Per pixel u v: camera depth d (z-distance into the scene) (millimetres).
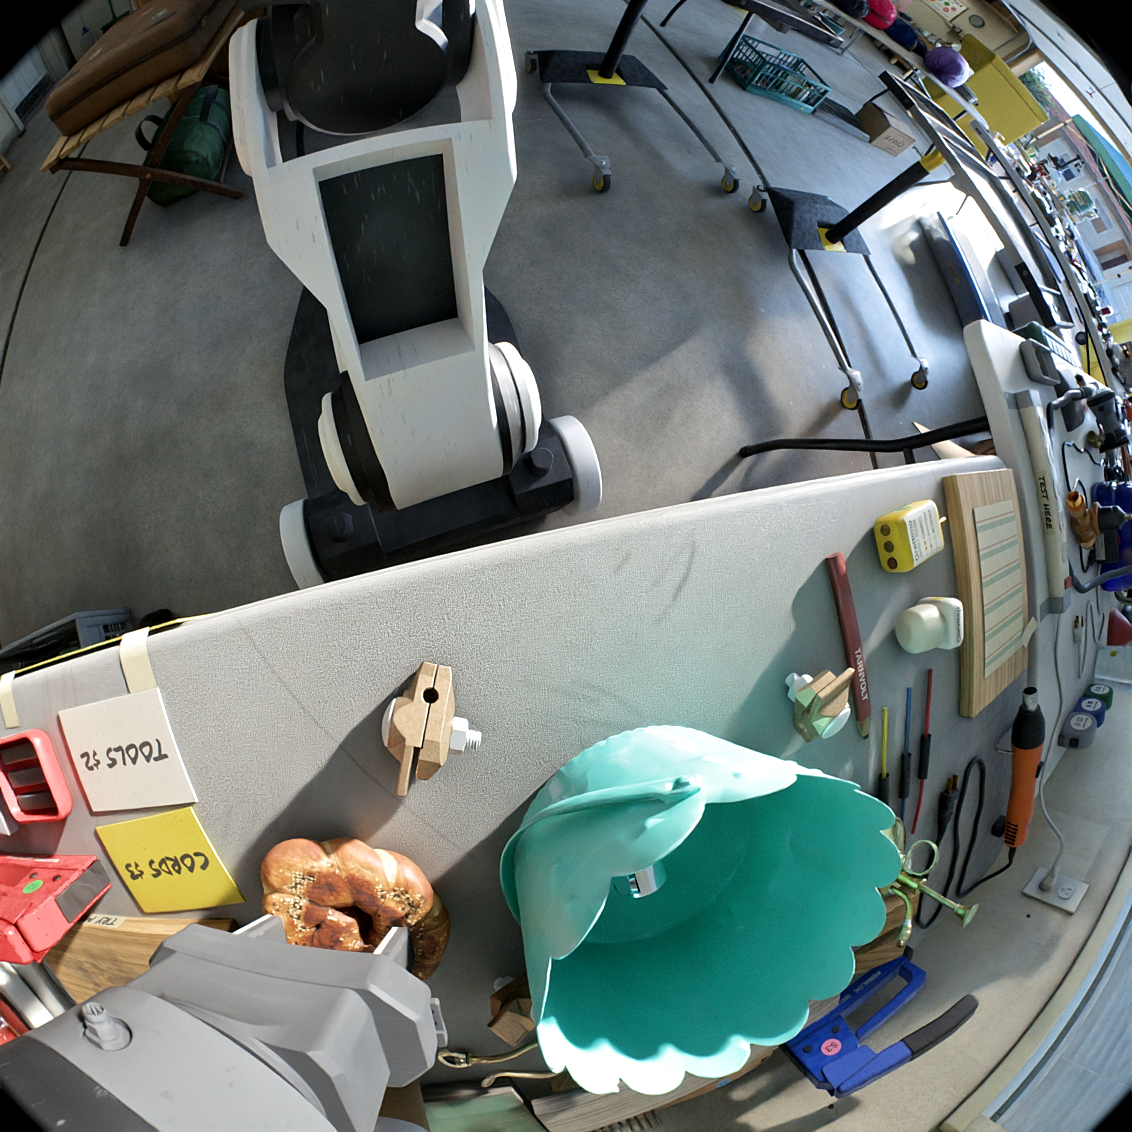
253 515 844
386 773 224
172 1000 58
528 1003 200
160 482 778
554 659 247
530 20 980
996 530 340
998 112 1099
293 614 214
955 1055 189
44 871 125
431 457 363
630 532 258
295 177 161
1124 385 942
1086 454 529
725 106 1189
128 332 723
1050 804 474
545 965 130
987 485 338
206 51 289
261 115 128
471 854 234
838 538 298
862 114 1355
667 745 215
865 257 1218
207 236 767
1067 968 178
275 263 831
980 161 577
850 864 190
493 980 235
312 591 223
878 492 311
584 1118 212
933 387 1385
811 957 185
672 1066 150
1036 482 410
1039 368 401
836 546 297
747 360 1138
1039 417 384
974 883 393
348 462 351
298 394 715
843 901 188
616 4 1091
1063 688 457
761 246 1174
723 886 273
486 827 237
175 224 729
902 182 757
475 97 184
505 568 241
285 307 846
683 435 1083
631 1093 223
